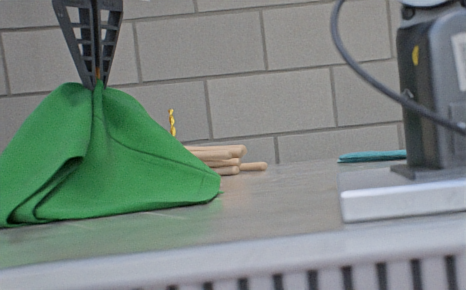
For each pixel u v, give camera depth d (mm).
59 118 401
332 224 208
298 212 258
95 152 396
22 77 1441
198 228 239
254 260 167
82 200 368
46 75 1441
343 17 1440
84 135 385
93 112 417
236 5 1439
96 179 388
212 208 325
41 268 190
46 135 388
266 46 1442
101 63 429
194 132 1446
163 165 435
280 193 384
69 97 420
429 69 231
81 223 317
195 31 1439
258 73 1446
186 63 1441
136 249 198
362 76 213
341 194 206
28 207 337
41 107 407
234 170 836
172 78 1442
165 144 443
